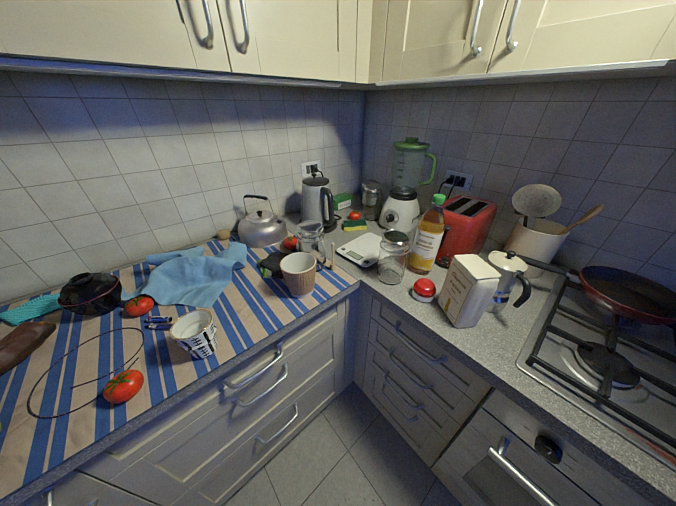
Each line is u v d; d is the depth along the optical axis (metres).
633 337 0.517
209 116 0.780
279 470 1.008
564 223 0.762
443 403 0.707
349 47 0.672
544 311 0.620
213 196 0.894
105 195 0.692
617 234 0.680
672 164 0.567
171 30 0.428
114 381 0.423
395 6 0.619
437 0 0.551
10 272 0.632
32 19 0.334
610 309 0.557
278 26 0.542
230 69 0.518
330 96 1.045
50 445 0.376
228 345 0.533
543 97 0.693
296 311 0.622
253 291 0.687
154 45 0.422
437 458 0.891
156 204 0.785
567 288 0.698
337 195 1.242
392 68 0.687
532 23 0.445
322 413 1.194
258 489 0.958
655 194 0.602
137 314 0.589
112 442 0.405
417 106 0.989
